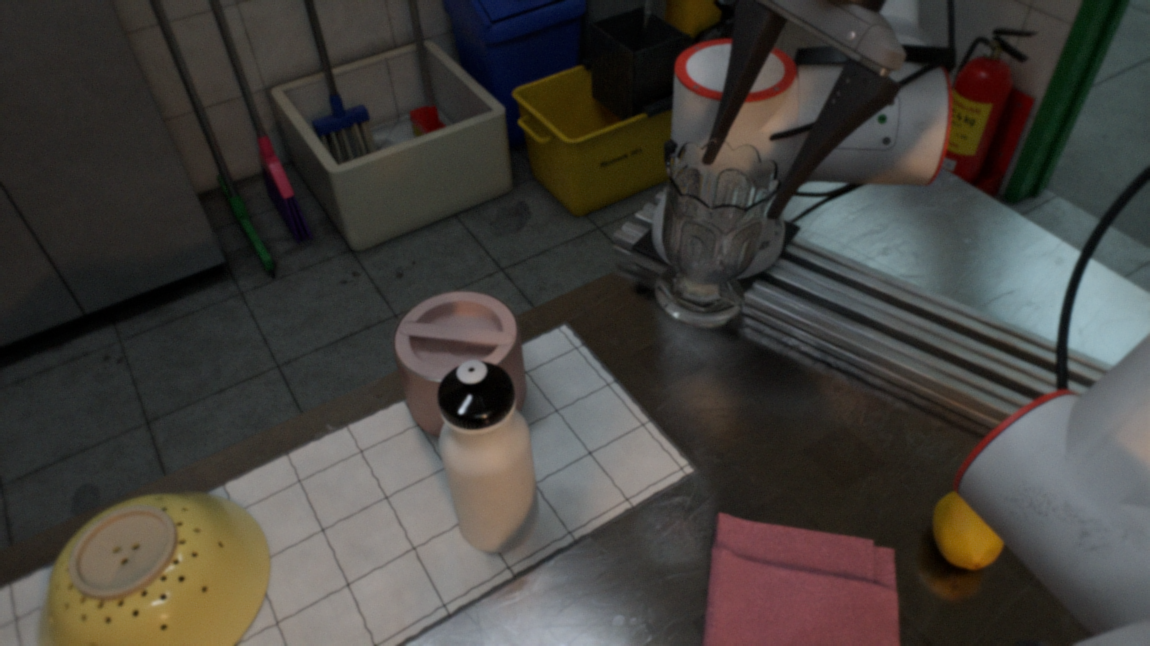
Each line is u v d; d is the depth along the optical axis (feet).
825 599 2.242
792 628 2.190
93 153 5.894
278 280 7.201
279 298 7.043
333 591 2.352
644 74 7.122
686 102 2.657
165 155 6.175
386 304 6.948
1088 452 1.284
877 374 2.822
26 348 6.739
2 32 5.177
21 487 5.805
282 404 6.241
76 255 6.267
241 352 6.625
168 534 2.220
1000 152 7.430
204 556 2.234
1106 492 1.256
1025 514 1.328
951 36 2.644
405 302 6.956
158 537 2.237
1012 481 1.345
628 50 6.977
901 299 2.945
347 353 6.578
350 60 8.118
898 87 1.860
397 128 8.491
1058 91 6.774
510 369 2.558
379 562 2.411
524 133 7.767
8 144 5.570
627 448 2.657
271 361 6.547
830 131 1.940
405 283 7.118
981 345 2.777
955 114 7.049
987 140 7.125
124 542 2.230
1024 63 6.942
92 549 2.218
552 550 2.418
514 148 8.460
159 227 6.485
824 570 2.321
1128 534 1.224
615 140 7.218
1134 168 7.874
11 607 2.354
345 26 7.889
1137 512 1.233
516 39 7.619
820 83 2.627
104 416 6.220
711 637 2.140
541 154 7.635
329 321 6.832
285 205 7.343
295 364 6.516
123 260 6.489
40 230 6.017
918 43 2.656
